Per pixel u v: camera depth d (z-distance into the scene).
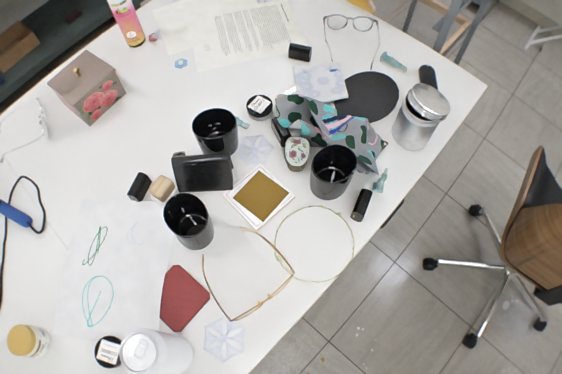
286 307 0.611
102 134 0.780
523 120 1.791
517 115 1.806
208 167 0.662
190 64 0.848
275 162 0.724
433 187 1.659
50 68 2.152
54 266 0.662
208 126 0.731
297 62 0.830
